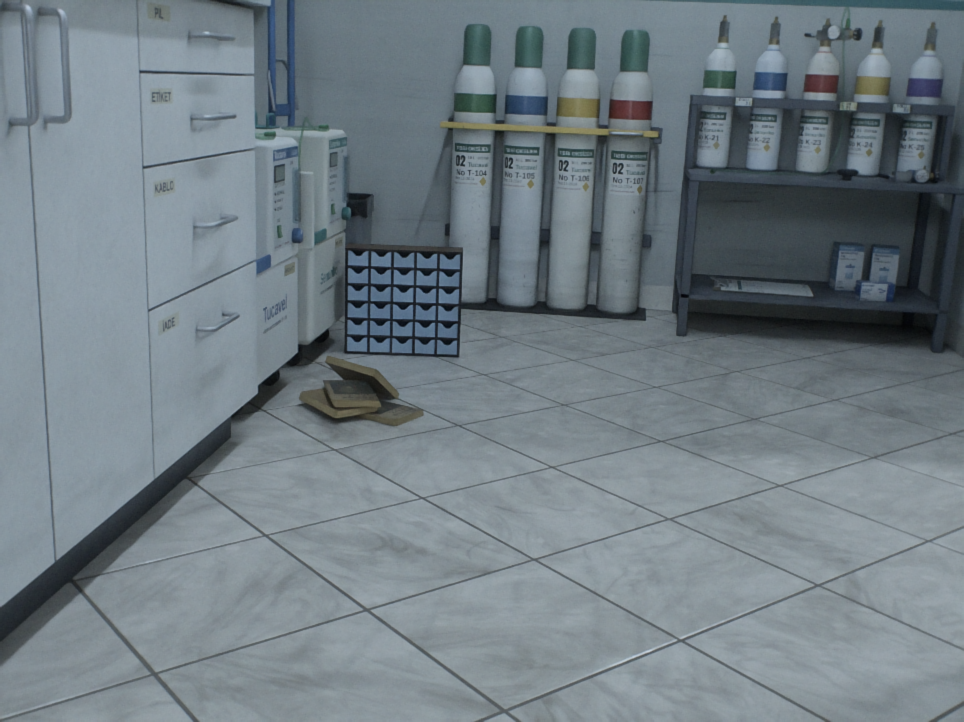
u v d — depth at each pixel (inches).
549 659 58.18
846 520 78.85
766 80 136.01
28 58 49.80
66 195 56.38
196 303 75.06
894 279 137.78
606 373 116.34
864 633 62.40
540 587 66.41
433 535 73.33
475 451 90.24
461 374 113.57
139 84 64.09
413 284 118.29
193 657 56.91
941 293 130.04
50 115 53.74
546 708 53.61
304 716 52.11
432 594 64.95
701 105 139.31
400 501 78.97
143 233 65.87
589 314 144.73
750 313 149.09
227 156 78.99
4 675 54.53
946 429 101.55
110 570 66.33
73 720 51.03
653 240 148.35
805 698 55.44
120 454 64.85
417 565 68.72
